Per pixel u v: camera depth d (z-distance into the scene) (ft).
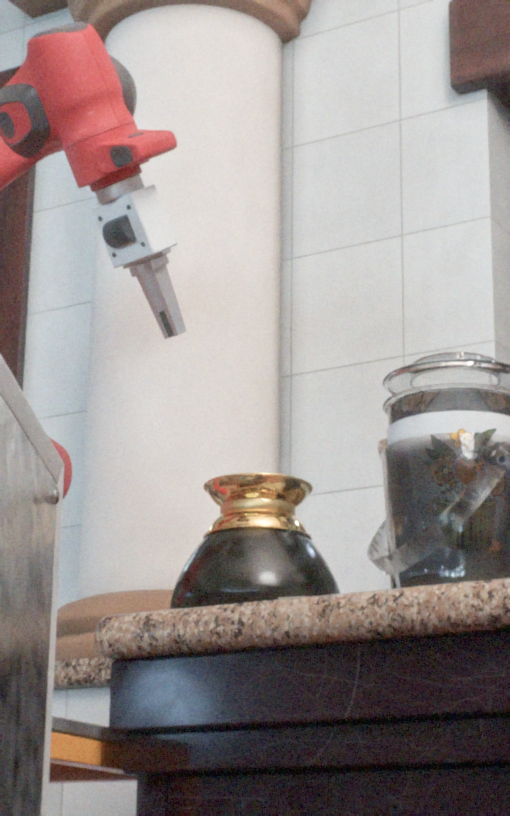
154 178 8.539
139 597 7.735
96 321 8.587
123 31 8.961
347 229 8.627
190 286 8.324
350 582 8.056
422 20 8.733
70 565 9.000
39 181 9.909
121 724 5.955
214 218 8.459
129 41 8.899
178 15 8.802
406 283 8.347
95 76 5.939
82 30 5.959
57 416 9.336
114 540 8.029
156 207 6.058
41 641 3.210
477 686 5.271
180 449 8.061
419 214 8.416
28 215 9.827
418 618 5.359
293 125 9.001
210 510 7.993
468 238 8.225
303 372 8.532
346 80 8.892
